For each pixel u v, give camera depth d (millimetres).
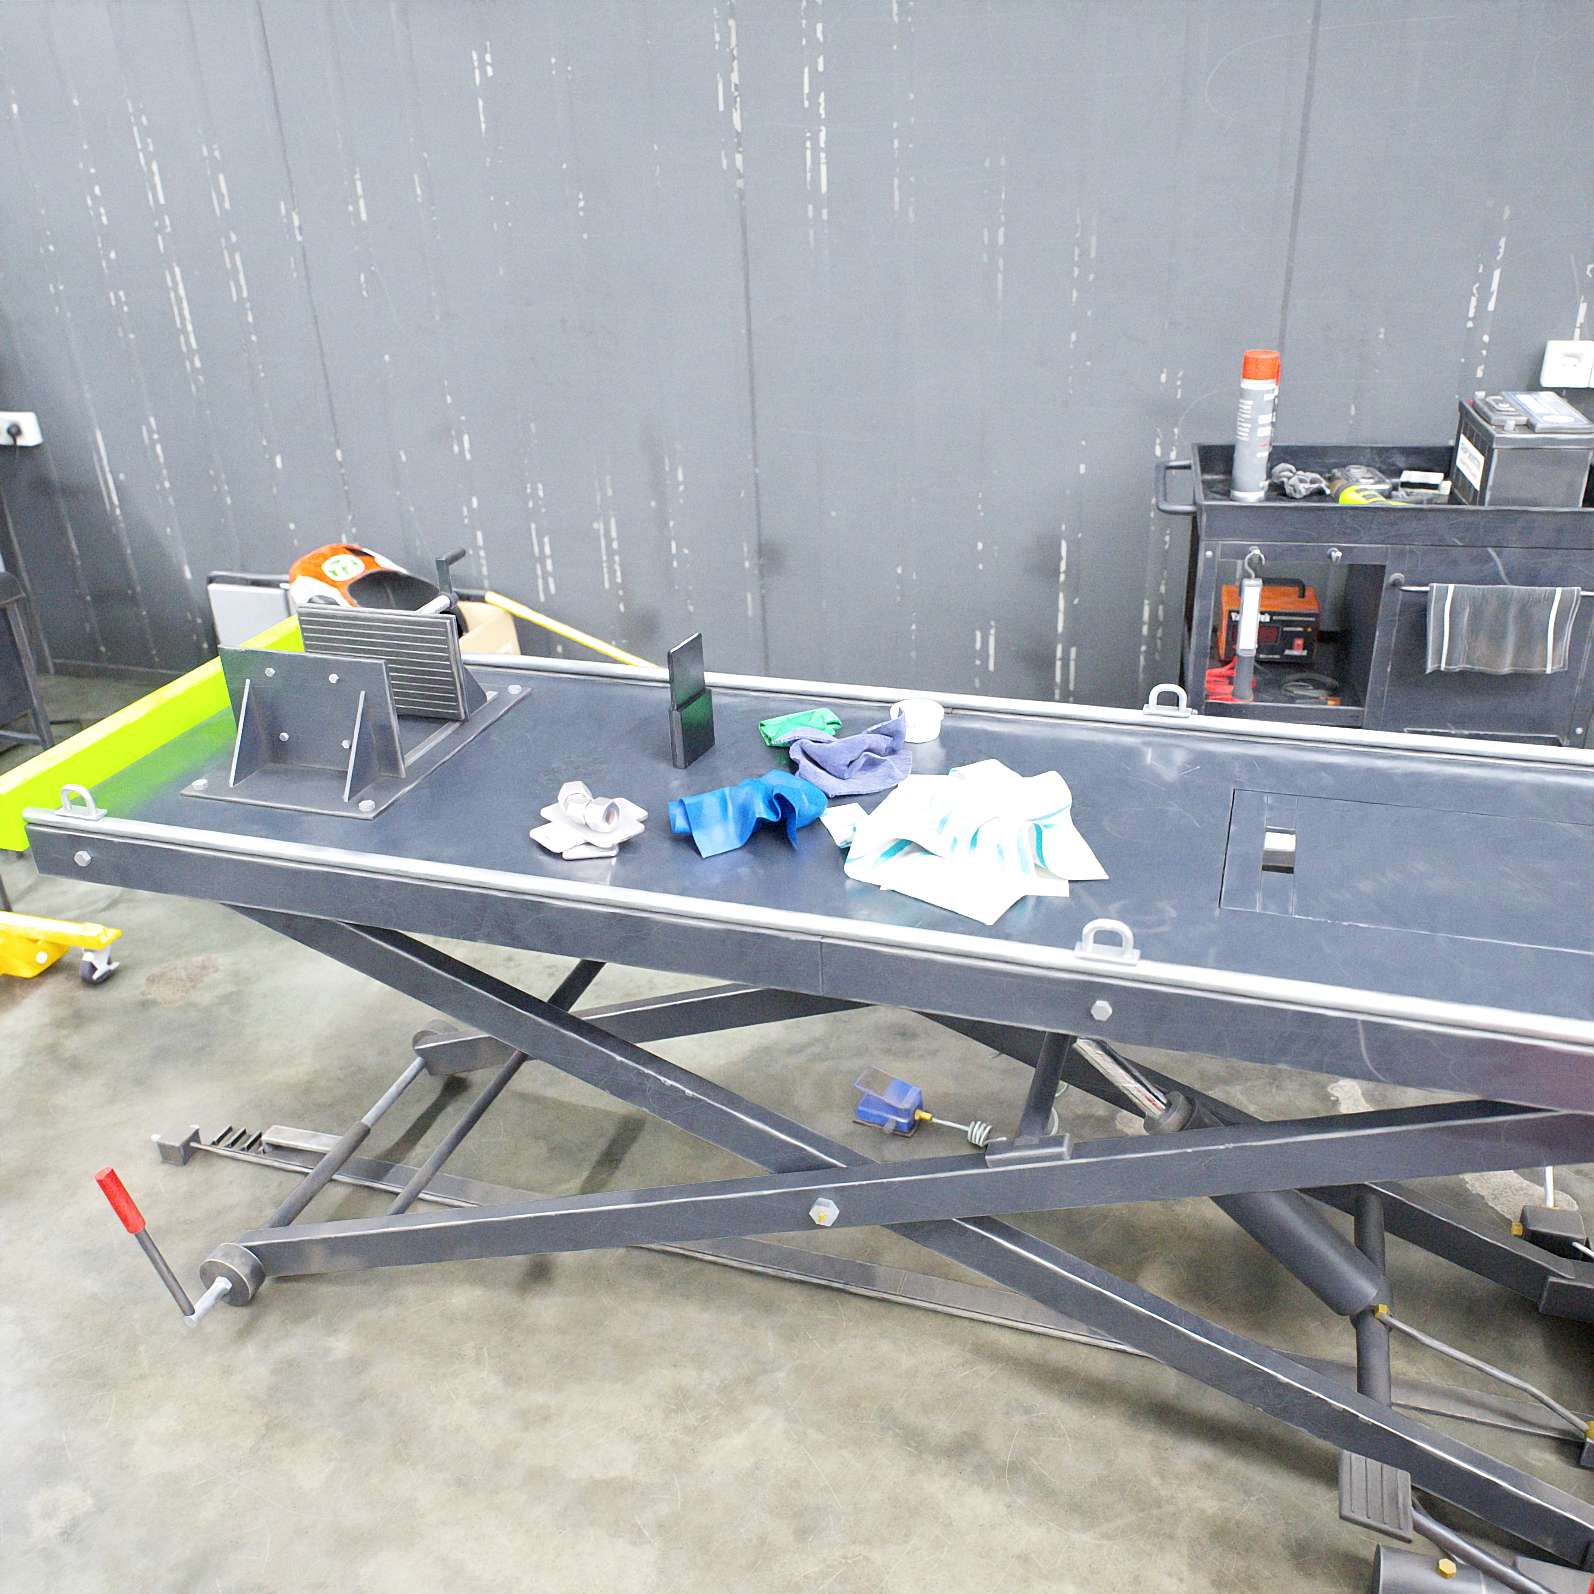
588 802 1752
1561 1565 1752
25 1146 2569
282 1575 1806
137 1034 2862
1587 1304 2049
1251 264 3059
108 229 3895
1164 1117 1883
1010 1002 1504
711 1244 2277
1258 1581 1749
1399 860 1656
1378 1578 1681
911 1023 2794
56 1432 2014
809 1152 1816
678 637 3897
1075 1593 1744
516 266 3577
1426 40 2791
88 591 4486
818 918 1547
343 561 3766
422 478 3929
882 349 3383
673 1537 1832
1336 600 3307
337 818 1856
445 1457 1952
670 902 1595
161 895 3357
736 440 3596
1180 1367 1780
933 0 3028
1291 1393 1743
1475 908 1558
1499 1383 1992
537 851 1756
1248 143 2962
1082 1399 1996
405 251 3652
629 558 3838
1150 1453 1914
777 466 3593
